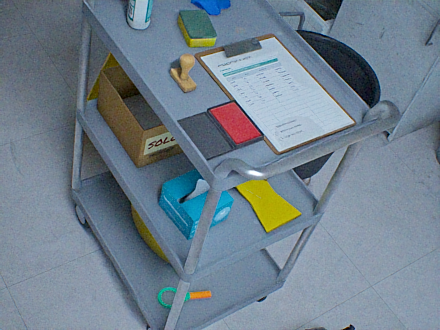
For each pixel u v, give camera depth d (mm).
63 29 2655
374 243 2266
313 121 1353
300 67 1461
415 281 2196
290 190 1681
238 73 1402
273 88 1394
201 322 1763
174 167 1649
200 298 1811
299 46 1515
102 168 2229
